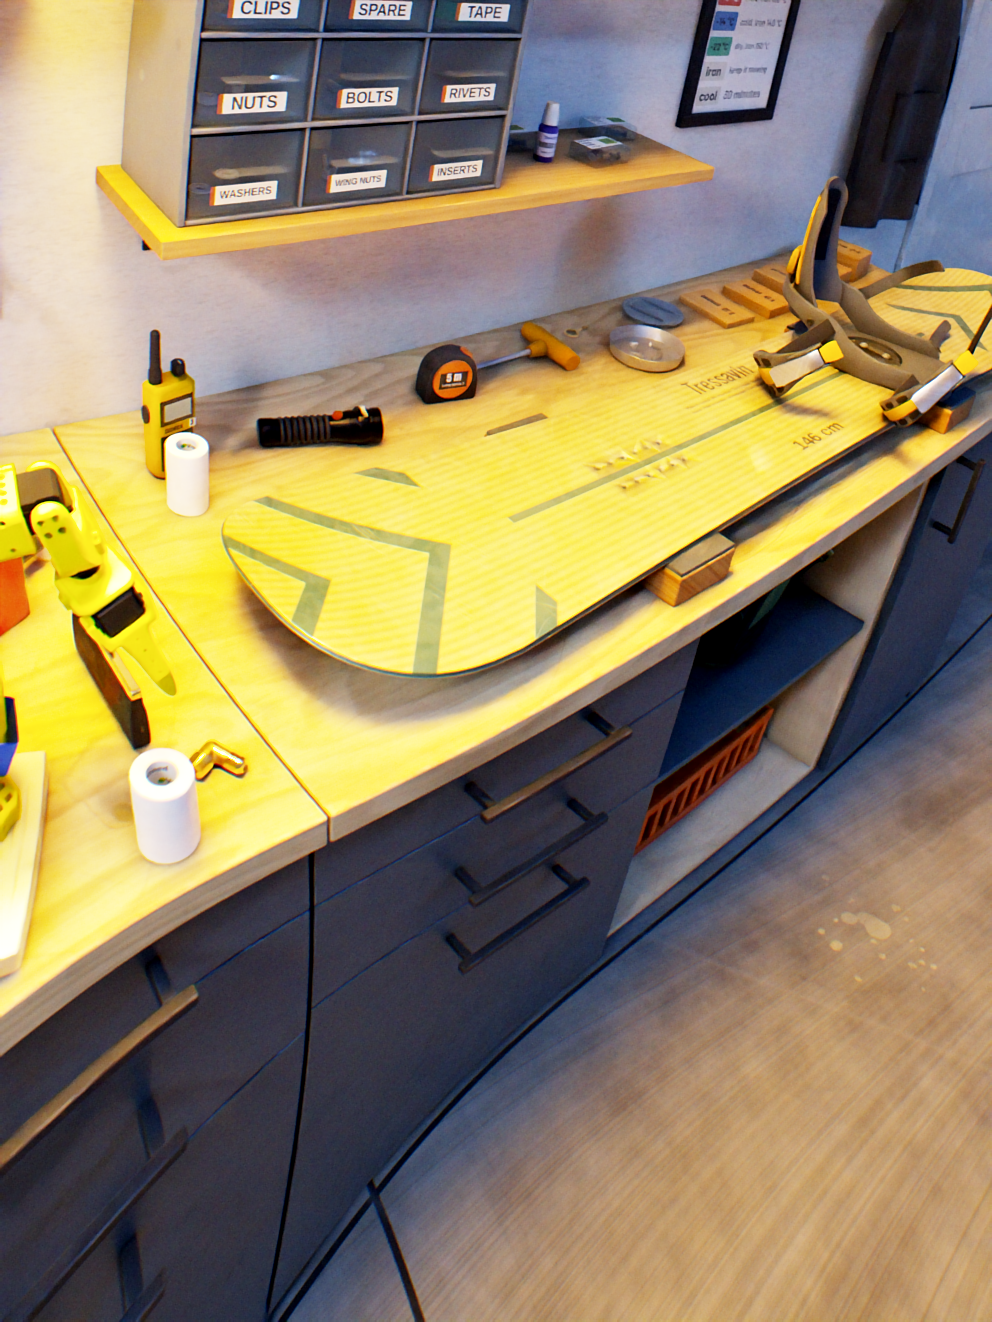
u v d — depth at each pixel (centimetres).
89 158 91.8
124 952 48.9
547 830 92.5
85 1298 59.1
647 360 143.0
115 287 97.7
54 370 93.5
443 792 75.7
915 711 199.2
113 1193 57.8
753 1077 111.7
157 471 92.3
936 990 129.1
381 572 83.3
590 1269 91.0
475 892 78.9
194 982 57.7
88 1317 60.0
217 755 61.9
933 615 182.0
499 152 114.5
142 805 51.3
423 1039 87.3
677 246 176.1
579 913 107.2
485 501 98.1
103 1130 55.1
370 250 124.7
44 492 49.8
